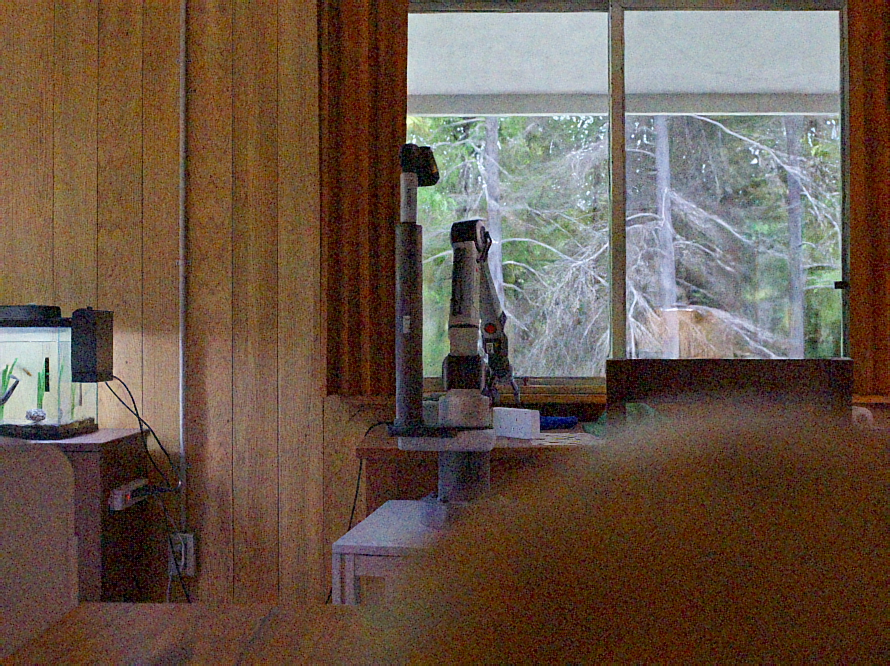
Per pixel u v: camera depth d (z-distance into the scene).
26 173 2.759
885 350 2.621
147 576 2.713
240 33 2.748
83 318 2.481
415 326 1.762
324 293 2.654
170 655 0.716
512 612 0.068
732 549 0.065
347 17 2.648
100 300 2.755
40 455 0.970
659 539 0.067
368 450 2.089
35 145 2.759
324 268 2.655
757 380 1.548
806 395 1.543
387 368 2.641
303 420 2.744
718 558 0.065
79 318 2.481
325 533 2.742
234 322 2.748
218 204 2.749
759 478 0.071
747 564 0.064
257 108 2.747
